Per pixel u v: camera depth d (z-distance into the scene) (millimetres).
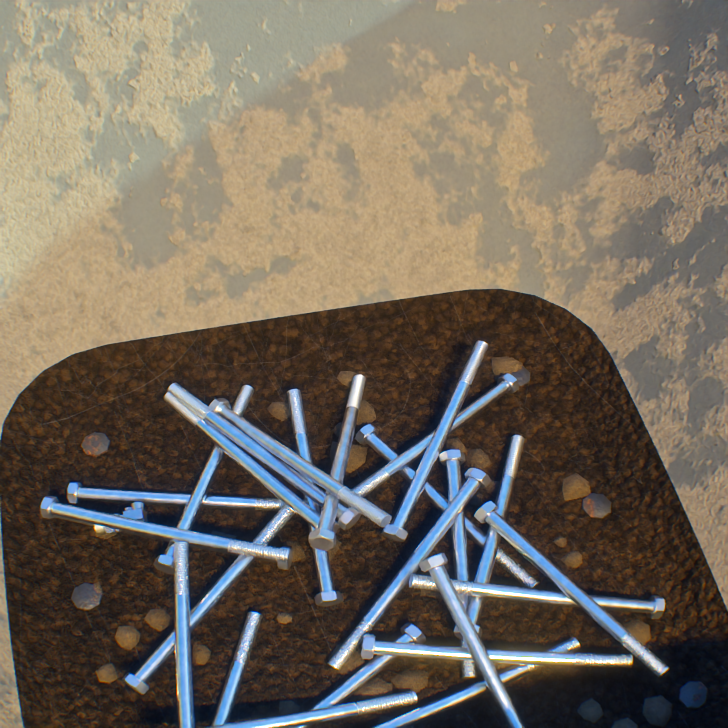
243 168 543
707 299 485
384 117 556
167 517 486
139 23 524
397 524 476
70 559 467
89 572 463
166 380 542
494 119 568
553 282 569
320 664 437
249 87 540
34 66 514
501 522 466
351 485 504
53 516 462
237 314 550
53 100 519
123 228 534
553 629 452
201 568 468
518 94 568
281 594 461
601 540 485
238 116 540
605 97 556
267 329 553
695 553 464
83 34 518
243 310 550
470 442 524
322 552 464
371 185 558
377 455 517
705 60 500
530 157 569
